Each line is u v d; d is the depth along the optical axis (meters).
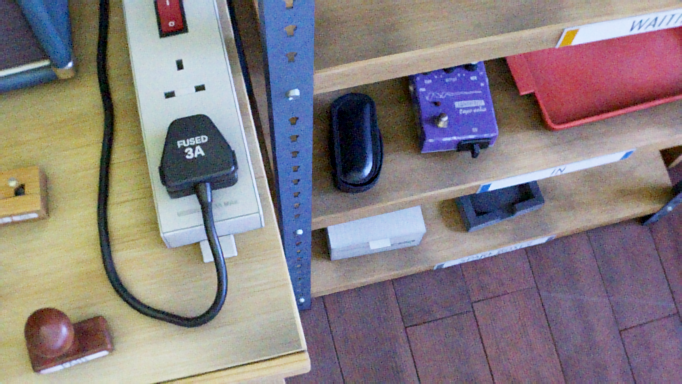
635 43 1.120
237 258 0.587
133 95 0.626
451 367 1.459
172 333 0.567
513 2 0.692
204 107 0.590
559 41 0.707
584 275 1.526
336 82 0.682
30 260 0.579
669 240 1.556
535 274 1.524
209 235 0.544
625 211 1.455
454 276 1.516
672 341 1.488
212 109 0.590
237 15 1.111
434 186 1.039
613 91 1.092
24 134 0.612
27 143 0.610
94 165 0.606
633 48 1.117
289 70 0.638
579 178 1.473
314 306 1.488
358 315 1.485
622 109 1.049
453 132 1.020
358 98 1.041
